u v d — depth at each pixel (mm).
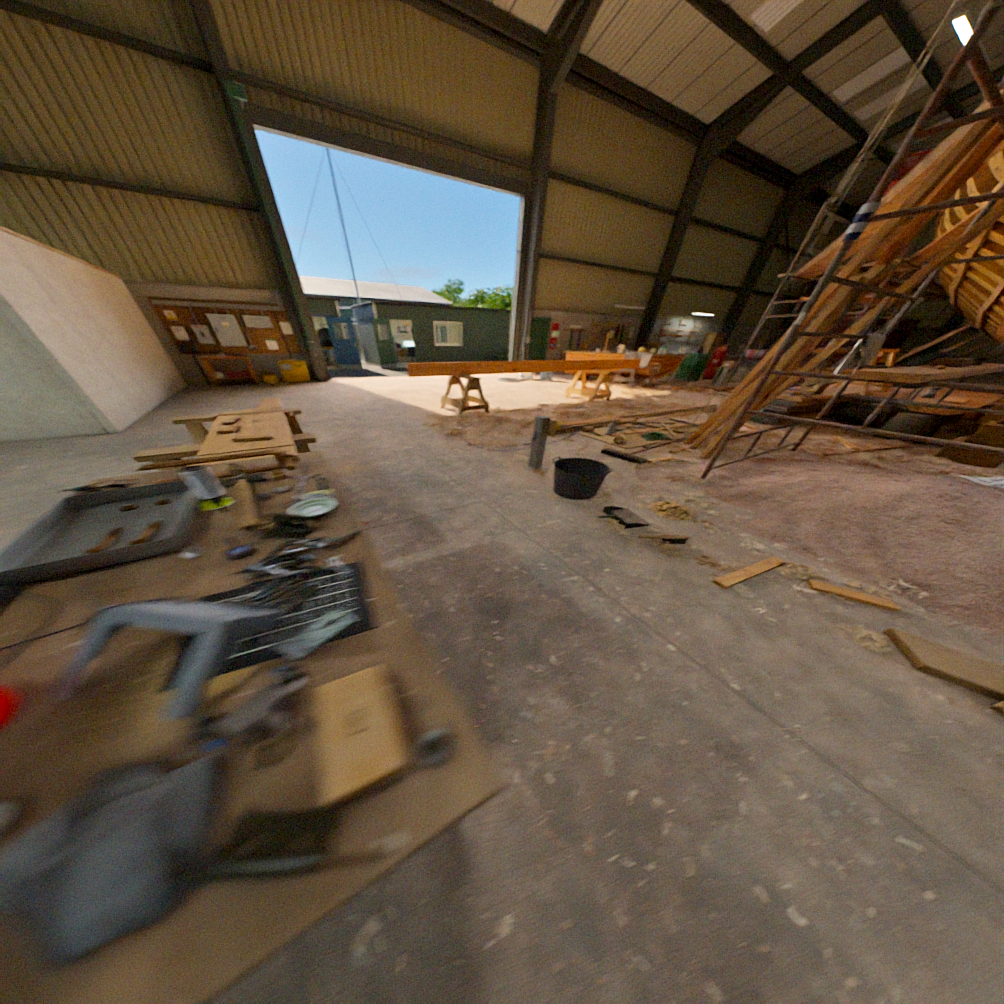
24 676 379
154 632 437
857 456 3316
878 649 1225
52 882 216
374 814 274
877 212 3475
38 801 278
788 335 1952
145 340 5766
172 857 240
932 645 1208
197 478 647
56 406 3353
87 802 257
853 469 2279
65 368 3231
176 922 222
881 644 1228
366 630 443
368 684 352
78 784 289
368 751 295
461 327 12376
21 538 579
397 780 295
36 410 3303
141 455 1619
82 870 222
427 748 319
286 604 472
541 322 10614
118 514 712
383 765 286
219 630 363
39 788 286
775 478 2490
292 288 6687
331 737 305
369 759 290
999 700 1061
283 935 218
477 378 4523
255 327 7128
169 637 430
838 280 1808
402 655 412
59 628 440
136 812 251
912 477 2049
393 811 276
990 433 3063
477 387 4670
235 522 696
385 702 335
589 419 4608
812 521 2031
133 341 5212
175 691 340
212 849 254
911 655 1186
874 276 2001
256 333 7199
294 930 220
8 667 388
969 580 1513
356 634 439
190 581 528
